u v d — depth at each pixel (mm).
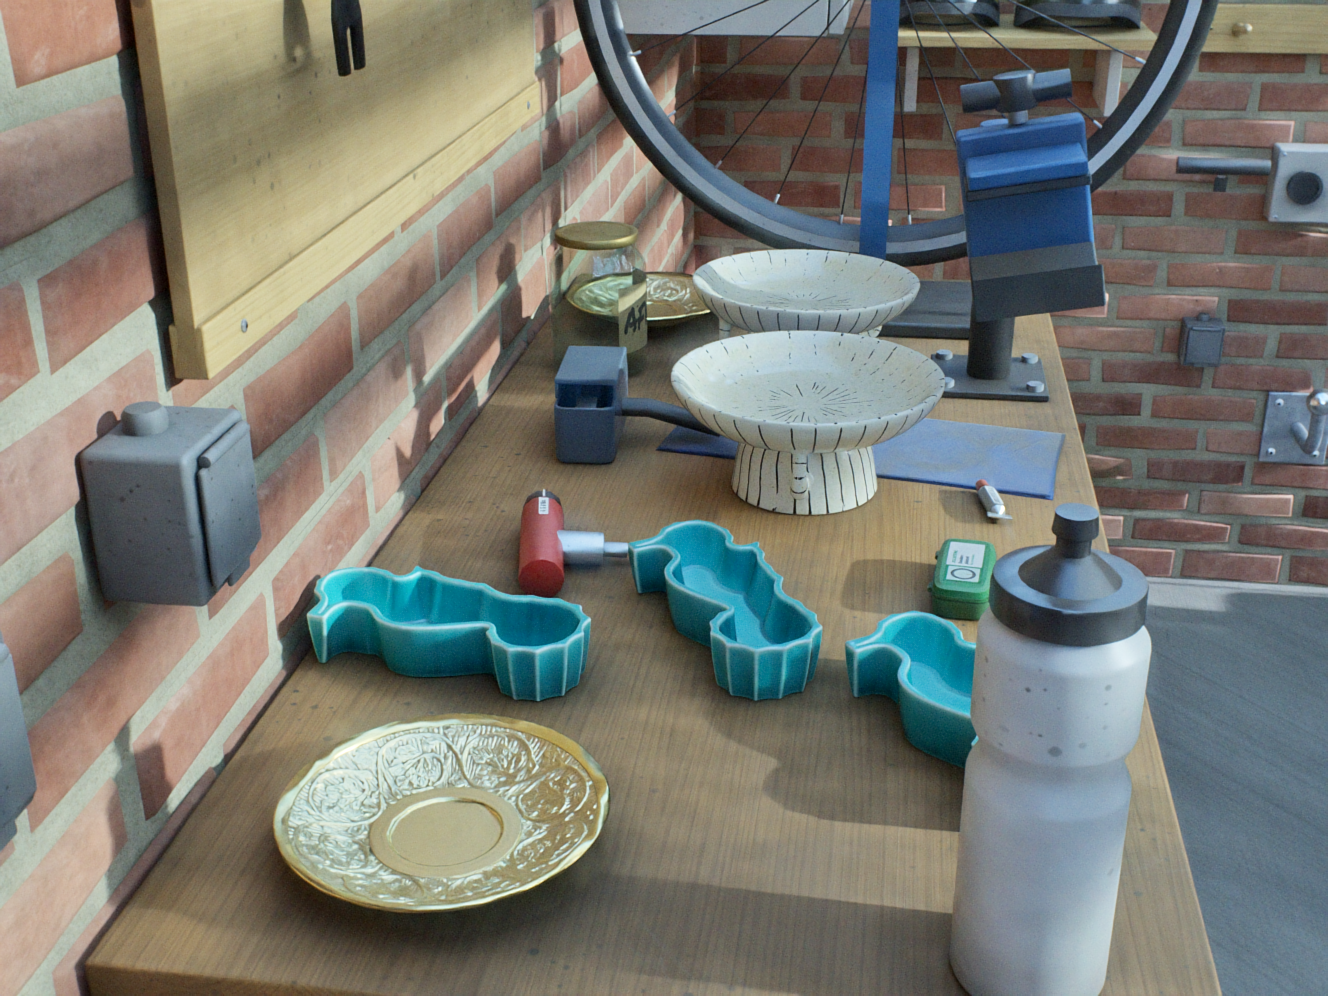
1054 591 656
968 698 975
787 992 747
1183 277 2893
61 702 749
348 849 833
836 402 1273
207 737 909
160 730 847
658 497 1281
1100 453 3057
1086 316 2950
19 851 719
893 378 1300
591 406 1343
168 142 781
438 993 748
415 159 1175
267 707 999
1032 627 653
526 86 1509
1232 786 2465
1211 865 2282
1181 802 2426
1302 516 3049
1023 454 1354
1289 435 2970
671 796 895
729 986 751
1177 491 3063
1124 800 692
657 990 749
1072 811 679
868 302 1527
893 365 1311
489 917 798
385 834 847
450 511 1258
